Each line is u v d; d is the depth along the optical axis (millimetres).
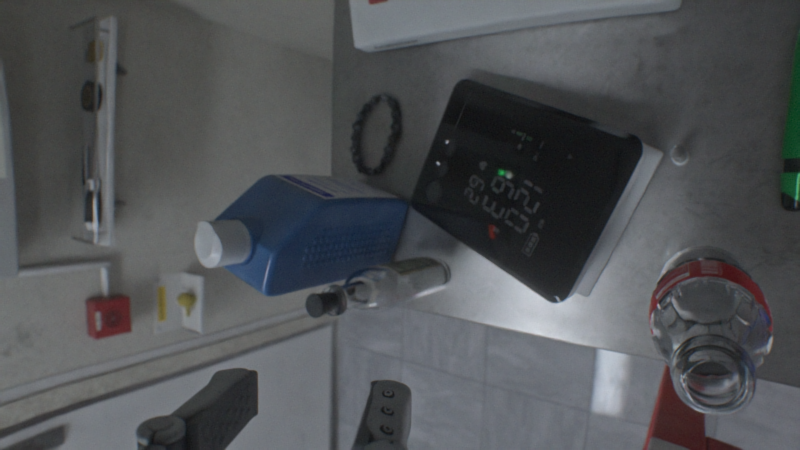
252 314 1369
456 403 1436
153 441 104
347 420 1695
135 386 1078
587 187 265
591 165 264
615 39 299
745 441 1015
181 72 1121
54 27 881
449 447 1459
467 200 329
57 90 892
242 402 137
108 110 863
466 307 372
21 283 869
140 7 1014
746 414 1010
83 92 885
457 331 1418
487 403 1377
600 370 1191
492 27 331
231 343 1300
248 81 1291
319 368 1633
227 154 1254
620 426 1168
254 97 1313
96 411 1001
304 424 1591
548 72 326
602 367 1188
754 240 263
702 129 275
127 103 1017
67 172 922
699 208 279
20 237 861
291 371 1519
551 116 285
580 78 314
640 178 289
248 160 1313
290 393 1523
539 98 330
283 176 341
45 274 901
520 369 1313
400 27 363
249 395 143
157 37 1058
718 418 1040
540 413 1288
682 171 283
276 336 1439
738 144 264
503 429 1353
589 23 308
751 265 264
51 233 906
